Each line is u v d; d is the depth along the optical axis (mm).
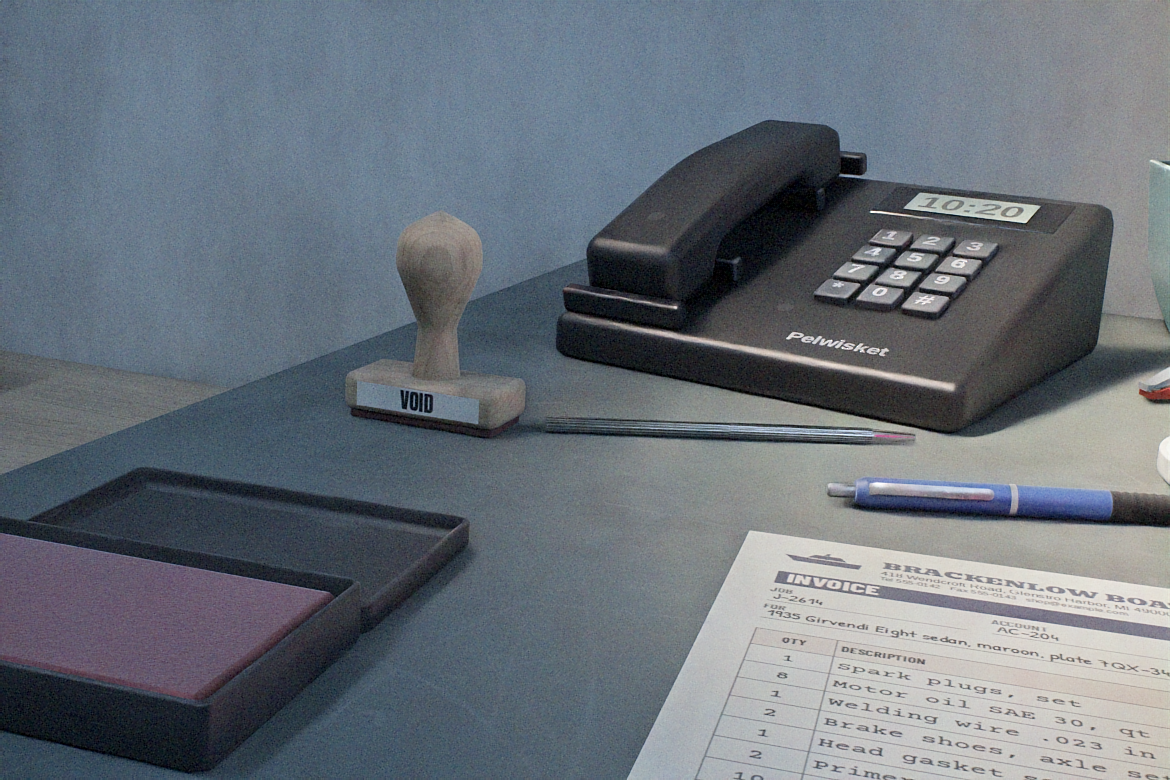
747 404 596
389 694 331
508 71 962
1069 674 357
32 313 1154
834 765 308
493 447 521
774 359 601
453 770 300
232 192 1061
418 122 994
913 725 327
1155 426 593
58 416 994
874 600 397
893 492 468
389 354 650
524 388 548
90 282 1127
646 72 927
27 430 960
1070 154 842
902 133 875
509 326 720
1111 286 849
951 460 533
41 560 361
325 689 332
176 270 1094
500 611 380
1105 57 825
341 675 339
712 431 543
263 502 441
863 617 385
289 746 306
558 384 613
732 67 906
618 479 492
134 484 449
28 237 1140
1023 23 837
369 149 1012
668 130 929
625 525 448
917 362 581
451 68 977
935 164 872
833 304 635
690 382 627
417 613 376
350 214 1029
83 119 1097
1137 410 617
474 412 528
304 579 357
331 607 338
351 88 1008
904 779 303
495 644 360
